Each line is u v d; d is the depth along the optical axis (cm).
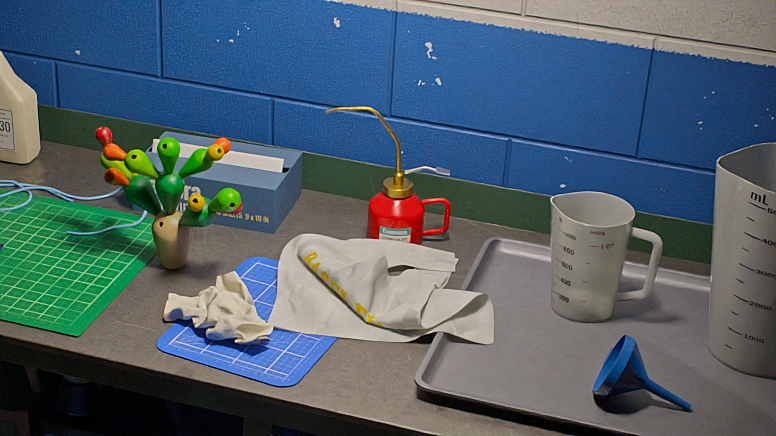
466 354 197.7
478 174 230.5
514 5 215.5
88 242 222.0
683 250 224.0
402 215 220.5
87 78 246.7
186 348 196.8
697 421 185.7
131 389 198.7
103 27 241.0
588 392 190.7
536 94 220.9
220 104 240.4
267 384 190.2
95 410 238.7
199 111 242.4
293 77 233.5
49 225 226.5
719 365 197.7
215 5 232.1
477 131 227.1
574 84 218.2
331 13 226.0
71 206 232.4
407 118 230.1
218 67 237.2
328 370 193.7
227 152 211.6
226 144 210.8
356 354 197.4
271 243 224.5
